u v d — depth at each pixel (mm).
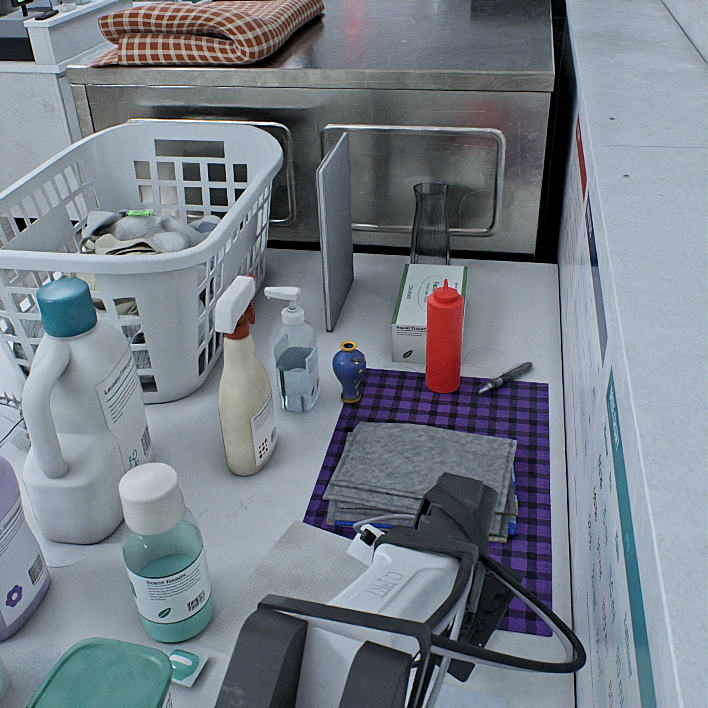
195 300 1201
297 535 1024
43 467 956
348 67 1557
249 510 1068
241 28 1545
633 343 657
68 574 984
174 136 1607
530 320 1462
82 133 1726
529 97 1507
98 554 1011
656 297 720
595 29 1712
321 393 1290
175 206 1667
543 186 2610
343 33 1837
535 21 1880
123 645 749
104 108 1687
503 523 1011
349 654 432
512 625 897
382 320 1481
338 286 1472
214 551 1008
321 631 438
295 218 1735
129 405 1055
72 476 974
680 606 433
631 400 593
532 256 1678
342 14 2042
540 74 1480
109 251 1332
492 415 1225
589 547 808
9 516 869
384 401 1264
